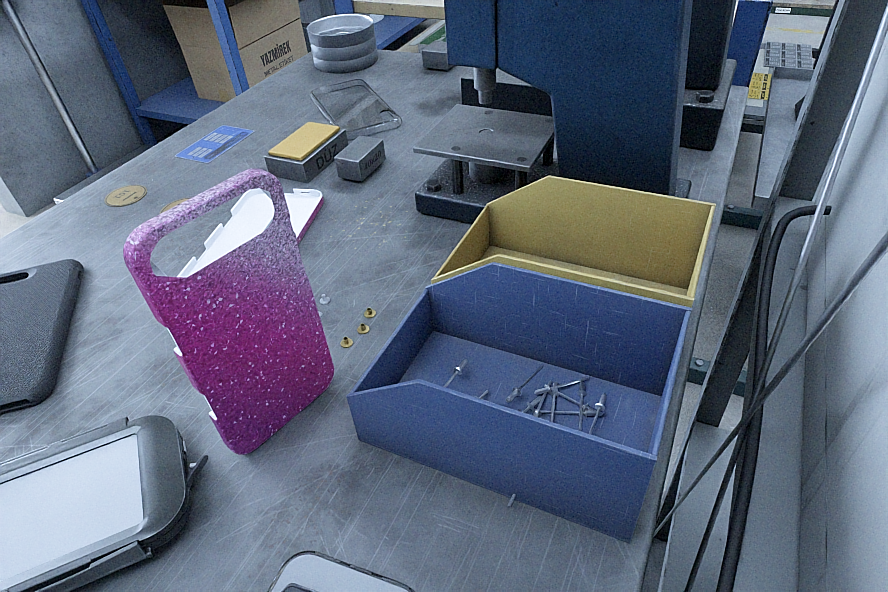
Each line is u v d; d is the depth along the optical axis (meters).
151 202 0.570
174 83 2.656
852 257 0.346
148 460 0.323
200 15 2.156
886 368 0.250
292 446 0.348
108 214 0.558
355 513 0.313
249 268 0.290
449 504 0.314
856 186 0.380
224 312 0.288
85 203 0.577
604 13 0.380
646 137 0.420
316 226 0.520
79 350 0.421
